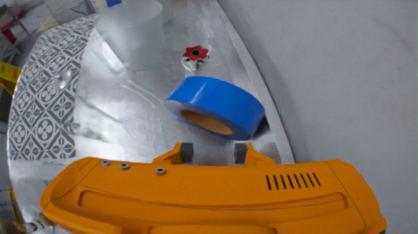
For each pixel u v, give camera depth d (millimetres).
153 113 314
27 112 272
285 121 329
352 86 161
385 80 115
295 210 69
